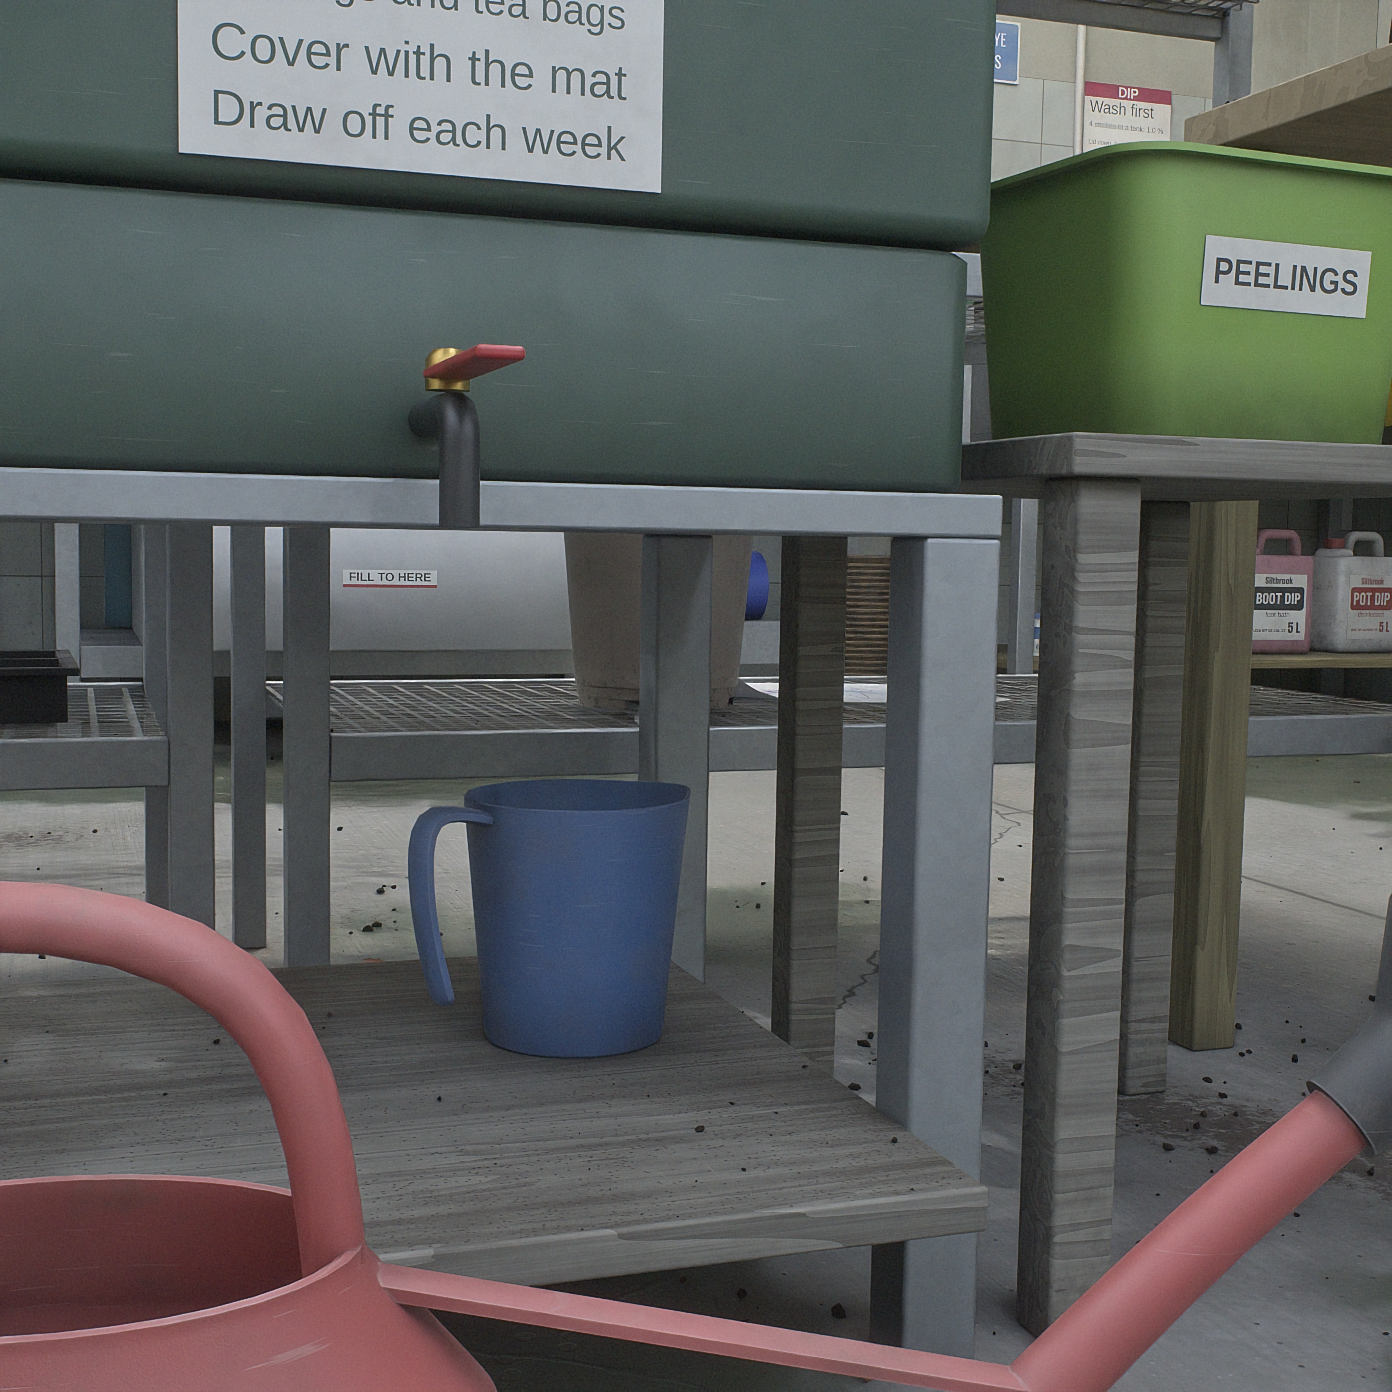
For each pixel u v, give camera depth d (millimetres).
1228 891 1413
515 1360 866
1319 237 950
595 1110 869
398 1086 902
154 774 1234
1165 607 1272
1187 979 1421
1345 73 1218
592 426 779
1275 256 940
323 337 738
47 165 698
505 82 747
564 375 773
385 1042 979
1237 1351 890
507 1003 960
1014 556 3665
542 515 765
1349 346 969
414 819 2506
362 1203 743
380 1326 420
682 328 788
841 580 1188
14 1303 490
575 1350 878
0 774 1202
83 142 697
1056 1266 884
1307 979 1664
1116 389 935
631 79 764
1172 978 1440
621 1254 721
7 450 703
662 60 768
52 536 3620
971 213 824
